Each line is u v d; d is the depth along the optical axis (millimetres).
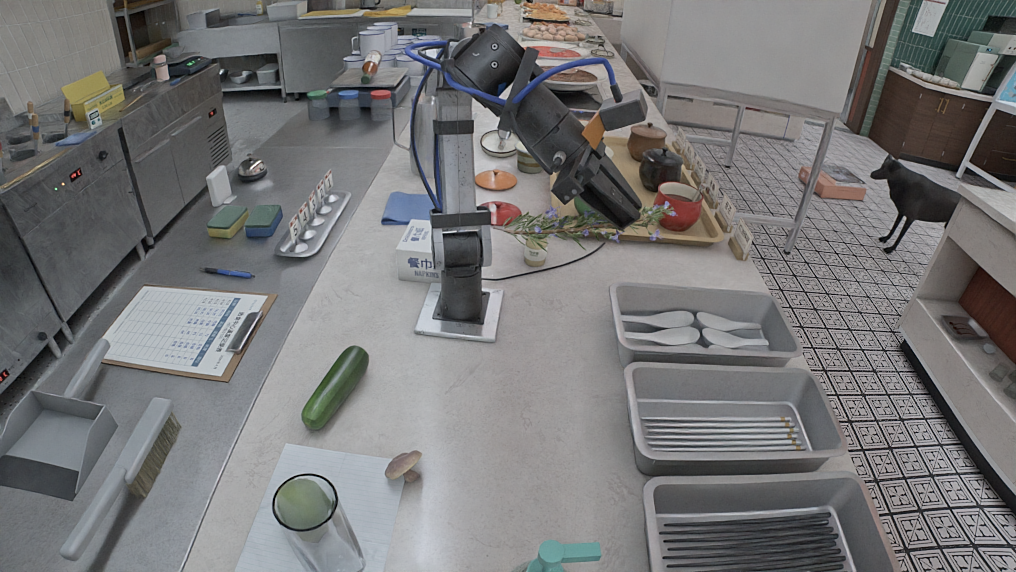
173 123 2584
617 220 562
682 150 1602
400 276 1002
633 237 1155
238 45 4370
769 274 2726
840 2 2007
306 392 769
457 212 822
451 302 882
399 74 1861
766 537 590
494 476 674
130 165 2282
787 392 775
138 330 841
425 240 993
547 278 1034
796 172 3995
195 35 4285
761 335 920
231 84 4760
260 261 1037
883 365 2160
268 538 573
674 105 4521
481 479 669
